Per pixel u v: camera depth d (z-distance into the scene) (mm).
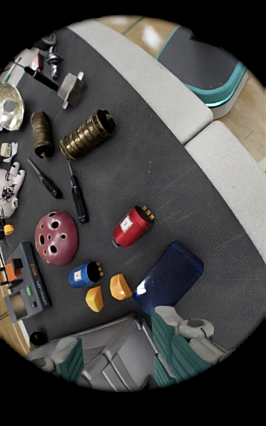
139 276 238
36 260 385
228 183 185
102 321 272
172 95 223
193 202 202
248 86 727
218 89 595
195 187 201
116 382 134
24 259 362
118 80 270
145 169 239
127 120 258
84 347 199
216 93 605
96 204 286
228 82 572
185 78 666
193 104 208
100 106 290
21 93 485
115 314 258
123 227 214
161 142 227
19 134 464
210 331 55
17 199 439
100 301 268
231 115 784
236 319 168
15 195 436
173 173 217
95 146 292
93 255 286
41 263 373
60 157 345
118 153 265
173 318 70
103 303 272
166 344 62
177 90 219
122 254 255
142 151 242
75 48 344
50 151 346
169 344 61
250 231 171
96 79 299
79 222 307
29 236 405
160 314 77
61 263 300
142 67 250
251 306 160
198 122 205
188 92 212
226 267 179
